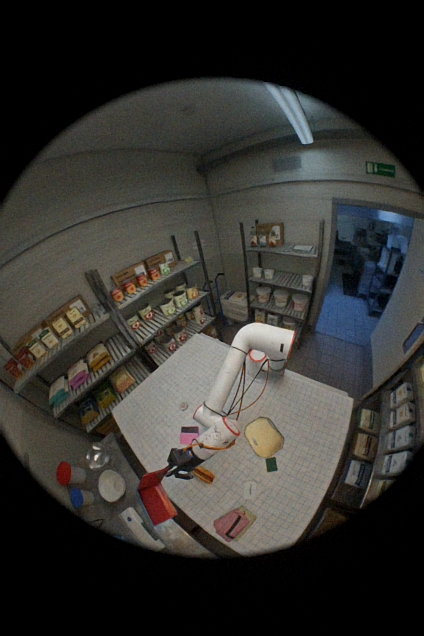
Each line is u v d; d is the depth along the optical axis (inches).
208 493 18.07
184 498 17.27
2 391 14.70
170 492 18.33
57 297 37.14
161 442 28.44
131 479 20.09
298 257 70.08
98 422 41.78
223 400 19.84
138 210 51.05
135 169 41.00
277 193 55.39
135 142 31.12
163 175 51.43
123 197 43.69
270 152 42.40
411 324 26.07
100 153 27.22
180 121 25.94
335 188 37.80
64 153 17.08
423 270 20.29
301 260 69.93
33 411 23.24
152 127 25.48
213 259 98.79
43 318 33.98
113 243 48.67
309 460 19.42
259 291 85.31
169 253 63.13
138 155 38.22
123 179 39.84
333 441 20.63
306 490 14.51
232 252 96.14
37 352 26.18
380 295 87.61
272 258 80.70
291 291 85.21
